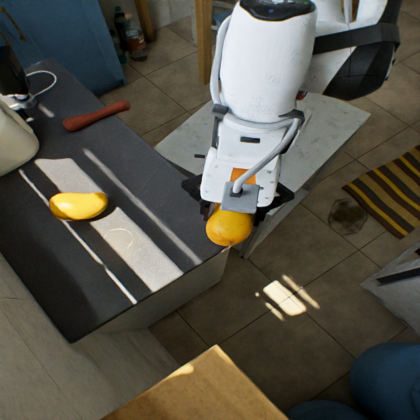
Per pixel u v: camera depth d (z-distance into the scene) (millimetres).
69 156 792
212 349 415
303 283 1490
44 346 539
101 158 787
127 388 689
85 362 622
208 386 398
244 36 317
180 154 950
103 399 557
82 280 672
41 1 1300
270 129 386
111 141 806
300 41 315
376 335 1393
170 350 1395
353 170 1712
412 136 1786
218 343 1401
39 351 512
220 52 384
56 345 579
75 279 673
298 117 374
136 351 989
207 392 395
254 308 1453
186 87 1966
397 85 1932
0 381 379
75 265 685
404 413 983
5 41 1344
